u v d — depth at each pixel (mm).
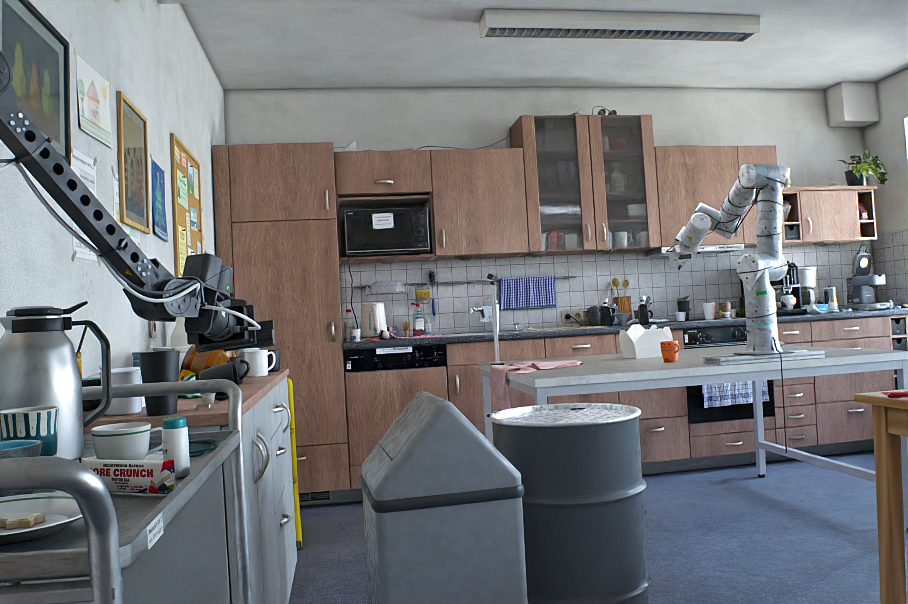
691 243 3483
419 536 1757
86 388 1355
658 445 4519
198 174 3712
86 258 2022
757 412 4340
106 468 905
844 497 3764
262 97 4808
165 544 1487
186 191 3388
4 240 1516
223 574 1502
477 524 1790
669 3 3294
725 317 4698
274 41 4005
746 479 4317
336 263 4265
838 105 5301
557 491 2092
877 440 2246
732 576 2774
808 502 3723
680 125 5246
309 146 4267
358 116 4899
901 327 4826
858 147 5464
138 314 1100
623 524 2119
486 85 4998
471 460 1793
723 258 5248
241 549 1343
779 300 4943
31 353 1131
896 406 2112
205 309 1156
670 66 4777
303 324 4223
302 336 4220
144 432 1042
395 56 4351
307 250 4243
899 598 2199
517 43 4246
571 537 2081
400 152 4588
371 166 4558
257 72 4477
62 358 1165
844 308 5384
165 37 3116
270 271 4206
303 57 4276
